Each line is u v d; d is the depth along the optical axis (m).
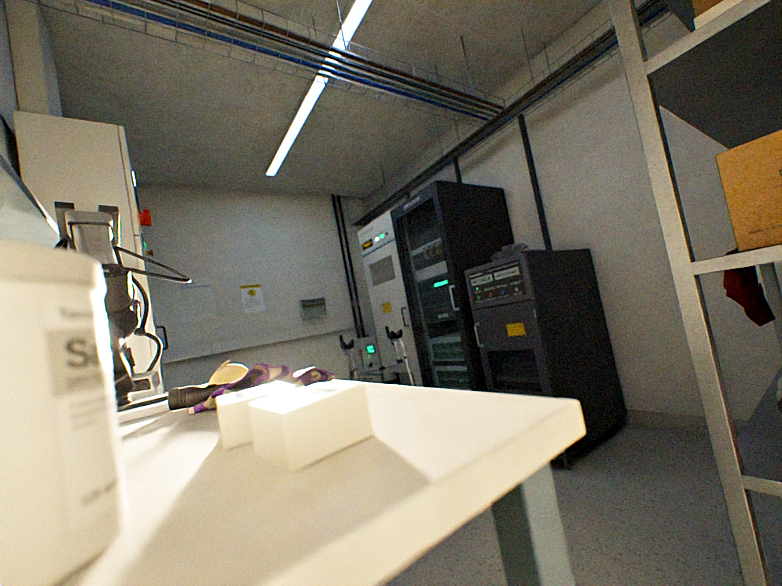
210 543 0.171
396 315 3.084
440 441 0.248
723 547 1.155
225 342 3.297
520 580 0.269
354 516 0.170
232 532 0.177
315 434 0.257
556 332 1.913
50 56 1.587
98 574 0.162
